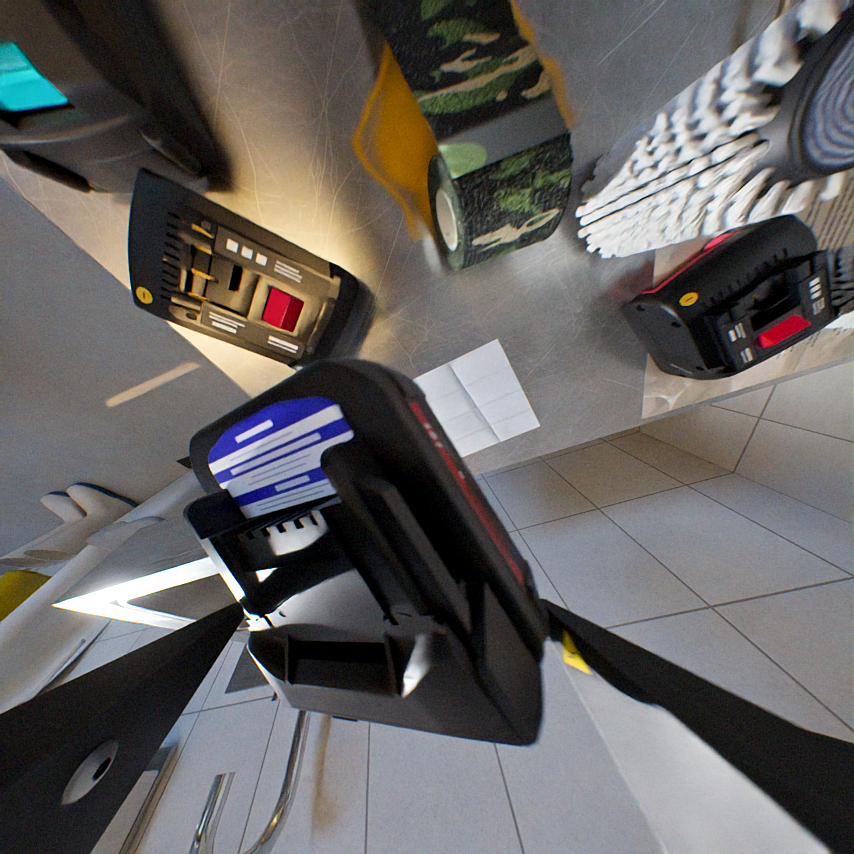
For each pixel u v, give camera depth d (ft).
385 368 0.210
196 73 0.375
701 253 0.593
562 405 0.836
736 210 0.333
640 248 0.496
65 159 0.347
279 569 0.197
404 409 0.194
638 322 0.648
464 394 0.770
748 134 0.292
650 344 0.698
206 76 0.378
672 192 0.365
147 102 0.307
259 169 0.441
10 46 0.246
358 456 0.182
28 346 2.841
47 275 2.476
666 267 0.604
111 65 0.275
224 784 1.007
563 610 0.226
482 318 0.636
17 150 0.326
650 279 0.618
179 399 3.409
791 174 0.297
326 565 0.178
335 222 0.495
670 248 0.580
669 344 0.647
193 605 1.682
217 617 0.207
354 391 0.190
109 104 0.292
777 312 0.544
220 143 0.419
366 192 0.473
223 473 0.257
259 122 0.409
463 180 0.360
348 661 0.186
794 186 0.319
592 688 0.175
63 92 0.272
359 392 0.189
